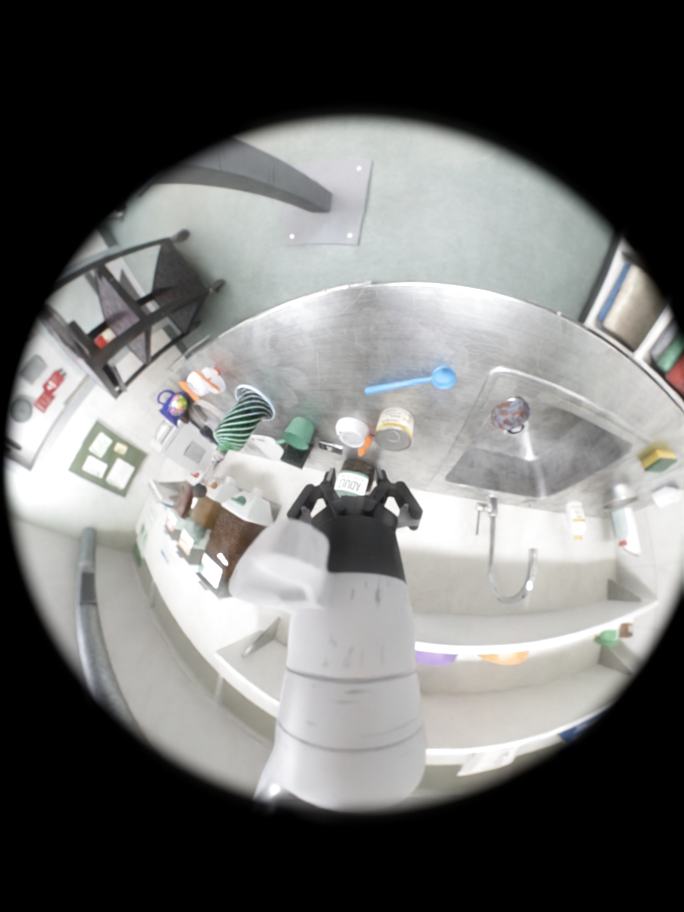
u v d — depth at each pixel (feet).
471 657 0.852
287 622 1.403
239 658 0.747
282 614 1.461
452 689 0.668
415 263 1.383
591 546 0.873
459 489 1.659
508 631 0.655
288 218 0.812
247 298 2.245
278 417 1.423
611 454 0.409
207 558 1.296
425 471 1.553
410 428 0.924
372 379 0.827
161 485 2.344
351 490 1.547
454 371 0.625
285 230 1.006
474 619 1.008
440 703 0.531
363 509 0.457
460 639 0.681
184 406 1.435
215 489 1.859
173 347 3.056
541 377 0.422
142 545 2.214
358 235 1.115
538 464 1.355
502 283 1.093
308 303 0.507
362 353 0.699
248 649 0.875
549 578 0.999
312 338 0.673
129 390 2.112
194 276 1.207
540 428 1.069
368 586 0.215
